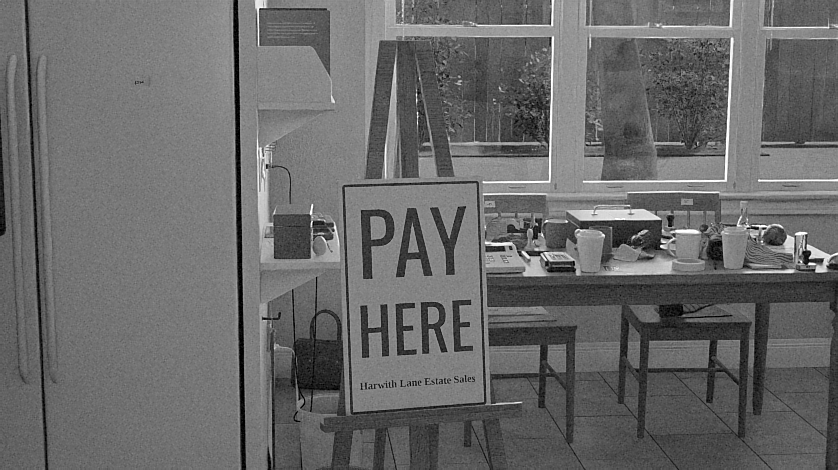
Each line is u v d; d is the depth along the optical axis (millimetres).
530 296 4404
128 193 3519
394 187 3139
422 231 3158
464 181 3184
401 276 3146
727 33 5833
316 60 3591
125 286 3562
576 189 5876
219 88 3494
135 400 3619
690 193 5375
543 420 5272
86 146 3487
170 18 3451
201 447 3660
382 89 3133
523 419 5283
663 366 5997
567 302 4420
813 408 5450
